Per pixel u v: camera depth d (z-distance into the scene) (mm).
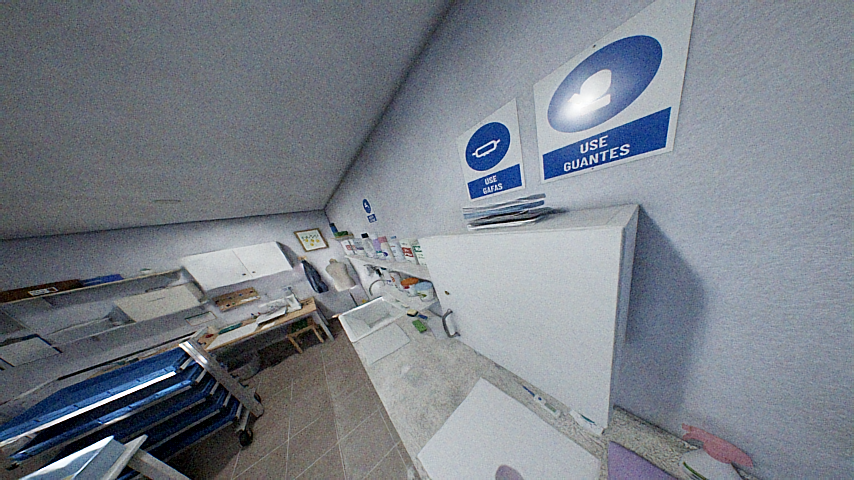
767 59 216
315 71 527
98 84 452
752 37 217
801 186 233
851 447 290
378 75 582
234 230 2256
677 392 432
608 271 203
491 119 468
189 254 2048
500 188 533
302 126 761
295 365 2115
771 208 253
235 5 357
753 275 287
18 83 418
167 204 1363
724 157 262
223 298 2211
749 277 291
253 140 792
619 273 198
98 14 335
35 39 352
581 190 399
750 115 237
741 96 236
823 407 293
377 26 442
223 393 1375
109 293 1758
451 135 579
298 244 2684
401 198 975
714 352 357
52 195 928
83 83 444
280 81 538
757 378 331
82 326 1593
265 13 378
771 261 271
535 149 428
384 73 579
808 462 330
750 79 228
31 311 1538
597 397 288
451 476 512
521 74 387
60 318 1618
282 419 1477
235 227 2259
